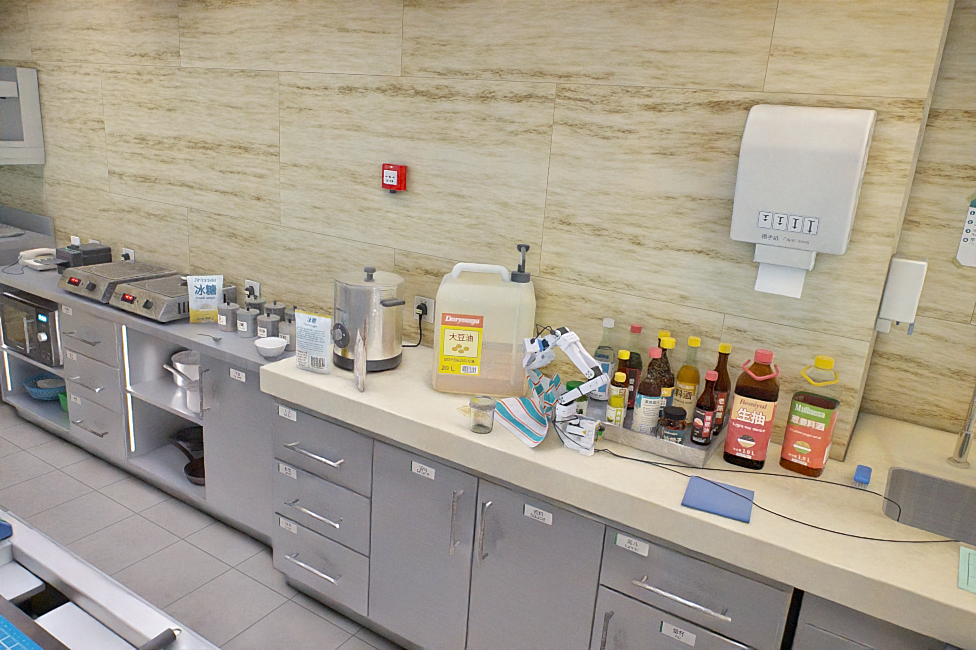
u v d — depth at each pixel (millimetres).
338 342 2309
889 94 1703
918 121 1683
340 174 2679
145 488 3154
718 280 2008
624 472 1775
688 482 1748
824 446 1788
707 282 2025
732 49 1868
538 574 1896
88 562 2635
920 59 1657
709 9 1878
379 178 2584
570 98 2134
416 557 2128
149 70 3154
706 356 2070
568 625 1877
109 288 3026
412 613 2186
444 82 2356
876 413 2280
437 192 2460
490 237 2382
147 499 3070
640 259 2118
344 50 2552
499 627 2008
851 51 1727
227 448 2727
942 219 2082
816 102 1789
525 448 1865
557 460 1812
